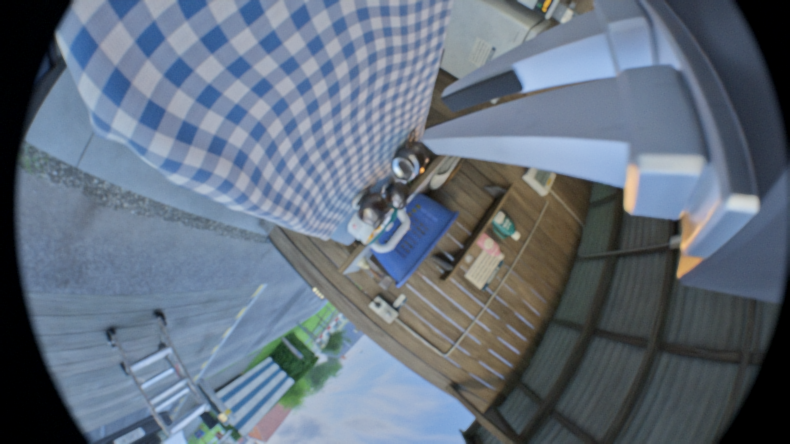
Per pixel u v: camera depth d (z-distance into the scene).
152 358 0.603
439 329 1.436
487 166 1.790
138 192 0.496
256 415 2.934
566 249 1.643
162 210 0.668
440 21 0.238
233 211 1.188
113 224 0.404
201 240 1.035
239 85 0.112
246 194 0.186
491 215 1.489
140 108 0.055
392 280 1.511
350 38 0.162
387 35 0.194
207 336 1.634
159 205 0.639
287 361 5.705
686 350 0.343
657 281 0.789
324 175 0.309
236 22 0.076
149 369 0.803
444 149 0.069
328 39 0.145
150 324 0.776
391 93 0.297
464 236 1.623
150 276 0.708
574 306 1.487
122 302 0.514
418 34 0.231
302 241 1.538
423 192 1.500
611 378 0.728
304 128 0.206
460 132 0.055
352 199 0.483
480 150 0.054
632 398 0.454
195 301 1.224
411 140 0.538
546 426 0.881
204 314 1.422
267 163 0.192
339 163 0.322
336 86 0.199
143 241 0.604
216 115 0.111
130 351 0.581
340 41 0.156
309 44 0.135
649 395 0.411
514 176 1.785
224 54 0.086
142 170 0.479
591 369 0.925
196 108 0.093
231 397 2.832
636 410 0.423
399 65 0.257
